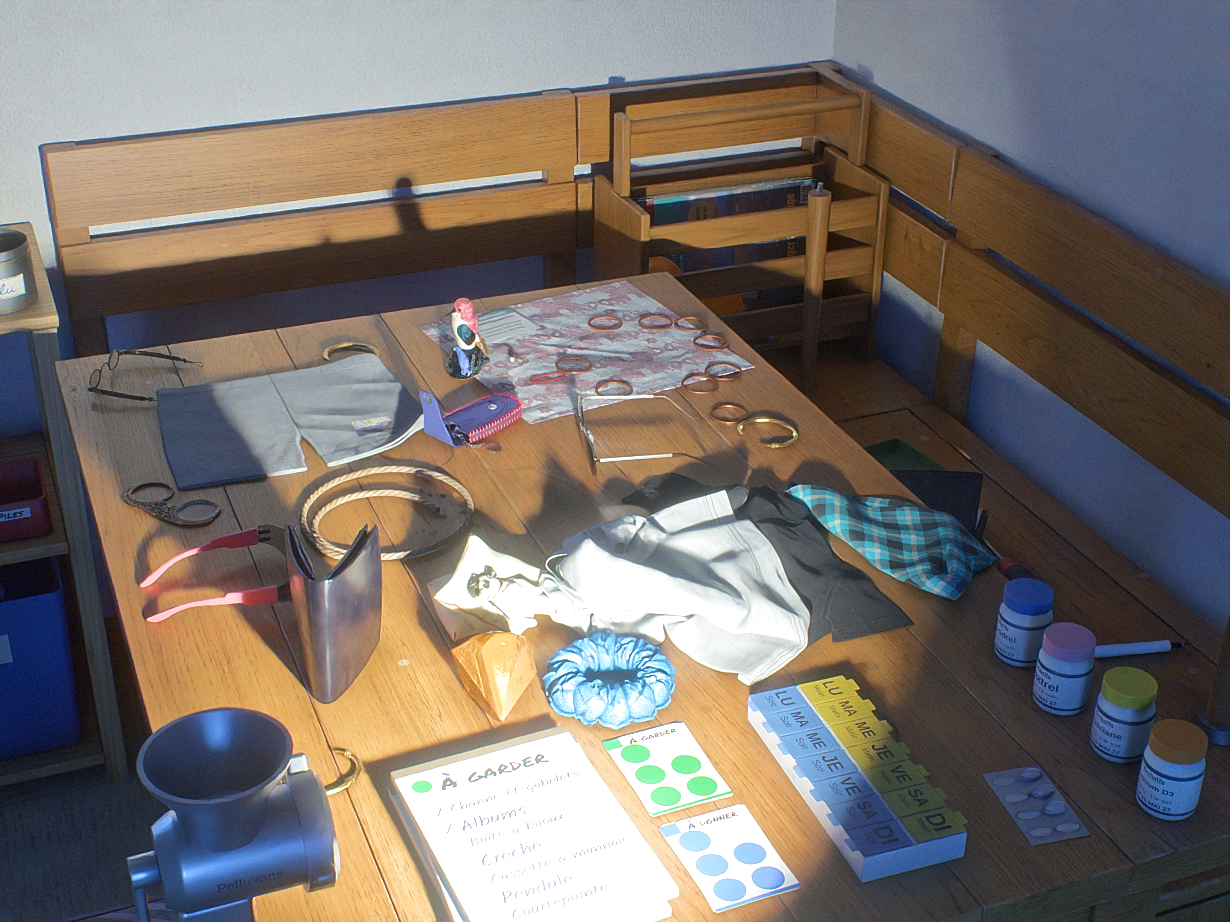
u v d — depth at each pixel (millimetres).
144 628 1562
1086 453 2363
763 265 2595
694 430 1910
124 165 2432
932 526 1716
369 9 2513
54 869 2369
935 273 2544
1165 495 2217
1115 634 2077
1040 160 2345
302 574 1413
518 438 1891
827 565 1647
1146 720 1381
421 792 1327
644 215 2474
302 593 1426
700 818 1334
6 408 2581
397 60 2563
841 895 1265
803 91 2781
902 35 2621
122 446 1868
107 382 2006
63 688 2456
